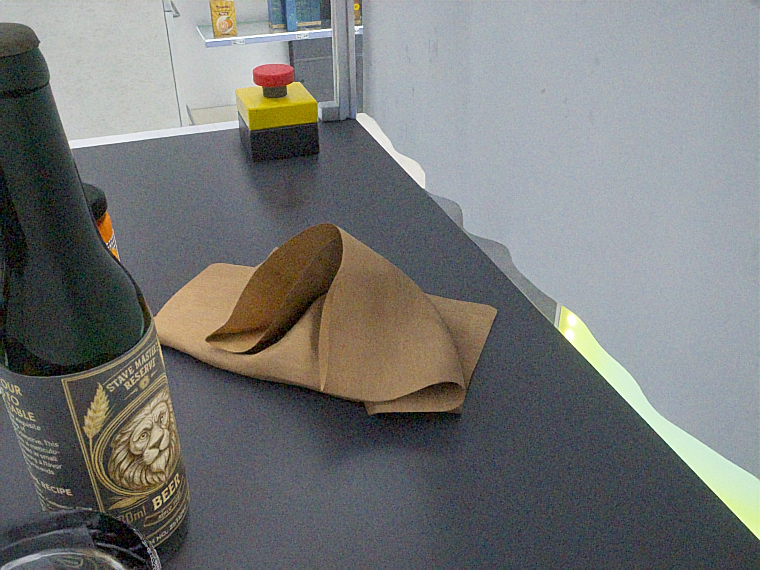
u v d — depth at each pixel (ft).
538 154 1.653
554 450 1.323
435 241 1.972
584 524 1.185
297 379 1.427
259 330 1.585
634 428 1.369
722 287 1.205
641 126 1.316
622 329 1.492
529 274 1.798
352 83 2.697
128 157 2.472
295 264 1.515
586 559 1.129
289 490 1.249
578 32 1.453
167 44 6.170
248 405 1.429
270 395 1.453
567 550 1.143
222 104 10.443
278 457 1.313
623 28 1.351
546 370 1.513
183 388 1.473
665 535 1.166
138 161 2.443
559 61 1.518
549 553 1.139
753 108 1.072
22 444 0.973
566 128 1.551
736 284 1.184
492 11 1.708
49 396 0.896
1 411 1.419
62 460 0.951
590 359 4.428
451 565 1.122
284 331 1.579
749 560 1.126
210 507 1.219
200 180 2.312
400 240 1.978
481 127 1.853
